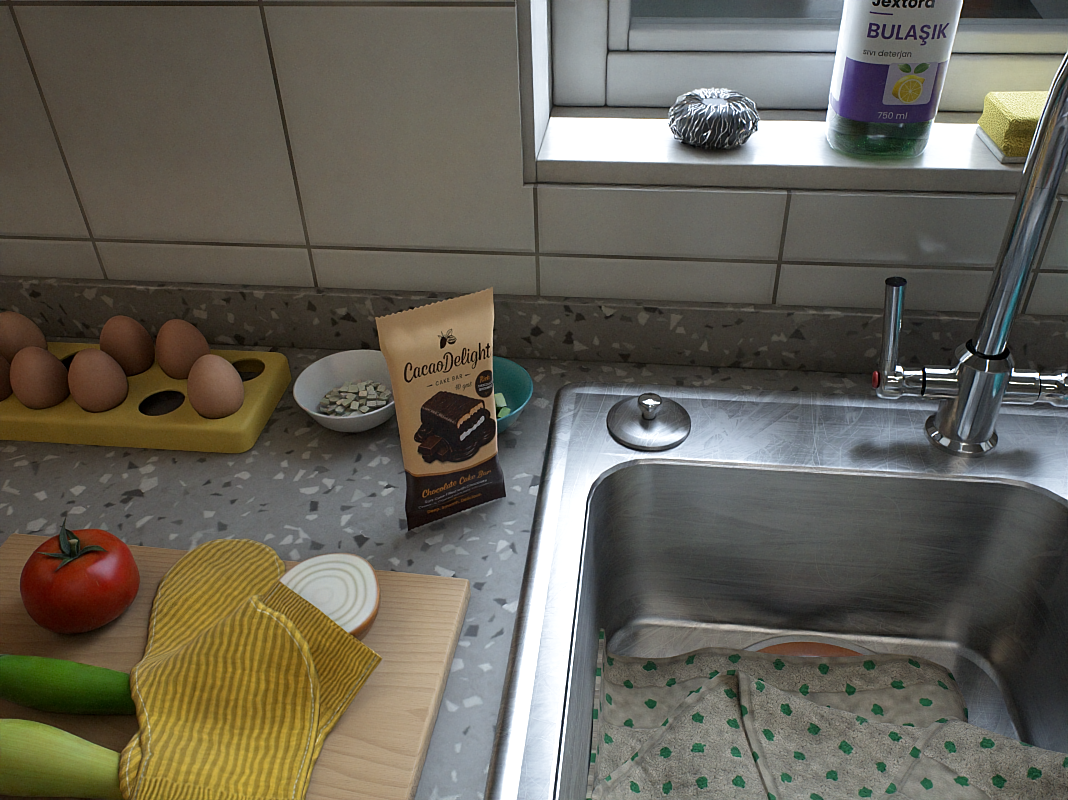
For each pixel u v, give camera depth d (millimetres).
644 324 790
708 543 745
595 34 787
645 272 772
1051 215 701
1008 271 623
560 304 788
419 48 683
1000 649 739
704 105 726
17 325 777
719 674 718
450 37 676
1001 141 700
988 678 742
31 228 820
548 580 612
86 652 558
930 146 733
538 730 522
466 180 742
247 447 732
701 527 737
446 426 608
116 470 718
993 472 685
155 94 730
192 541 654
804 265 751
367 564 564
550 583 610
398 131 724
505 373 764
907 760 655
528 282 792
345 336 836
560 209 747
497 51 678
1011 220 609
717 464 704
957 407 686
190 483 704
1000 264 626
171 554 622
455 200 754
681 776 661
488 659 565
